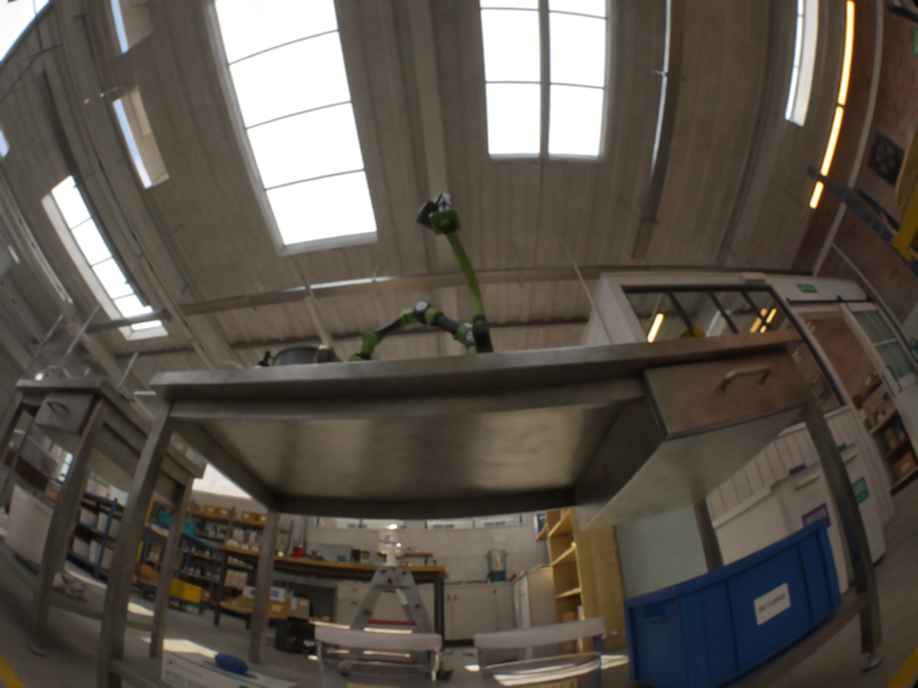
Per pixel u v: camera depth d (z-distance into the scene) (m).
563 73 2.624
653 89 2.367
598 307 2.797
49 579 0.398
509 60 2.579
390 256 3.888
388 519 1.088
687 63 2.102
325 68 2.602
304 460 0.896
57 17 0.797
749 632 0.293
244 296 3.669
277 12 2.097
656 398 0.566
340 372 0.643
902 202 0.660
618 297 2.446
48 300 3.971
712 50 1.913
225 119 2.625
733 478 1.423
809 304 2.189
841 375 2.716
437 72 2.473
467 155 3.063
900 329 1.570
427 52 2.110
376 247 3.839
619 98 2.527
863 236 2.055
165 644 1.027
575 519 2.529
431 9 2.046
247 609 2.553
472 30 2.197
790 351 0.593
